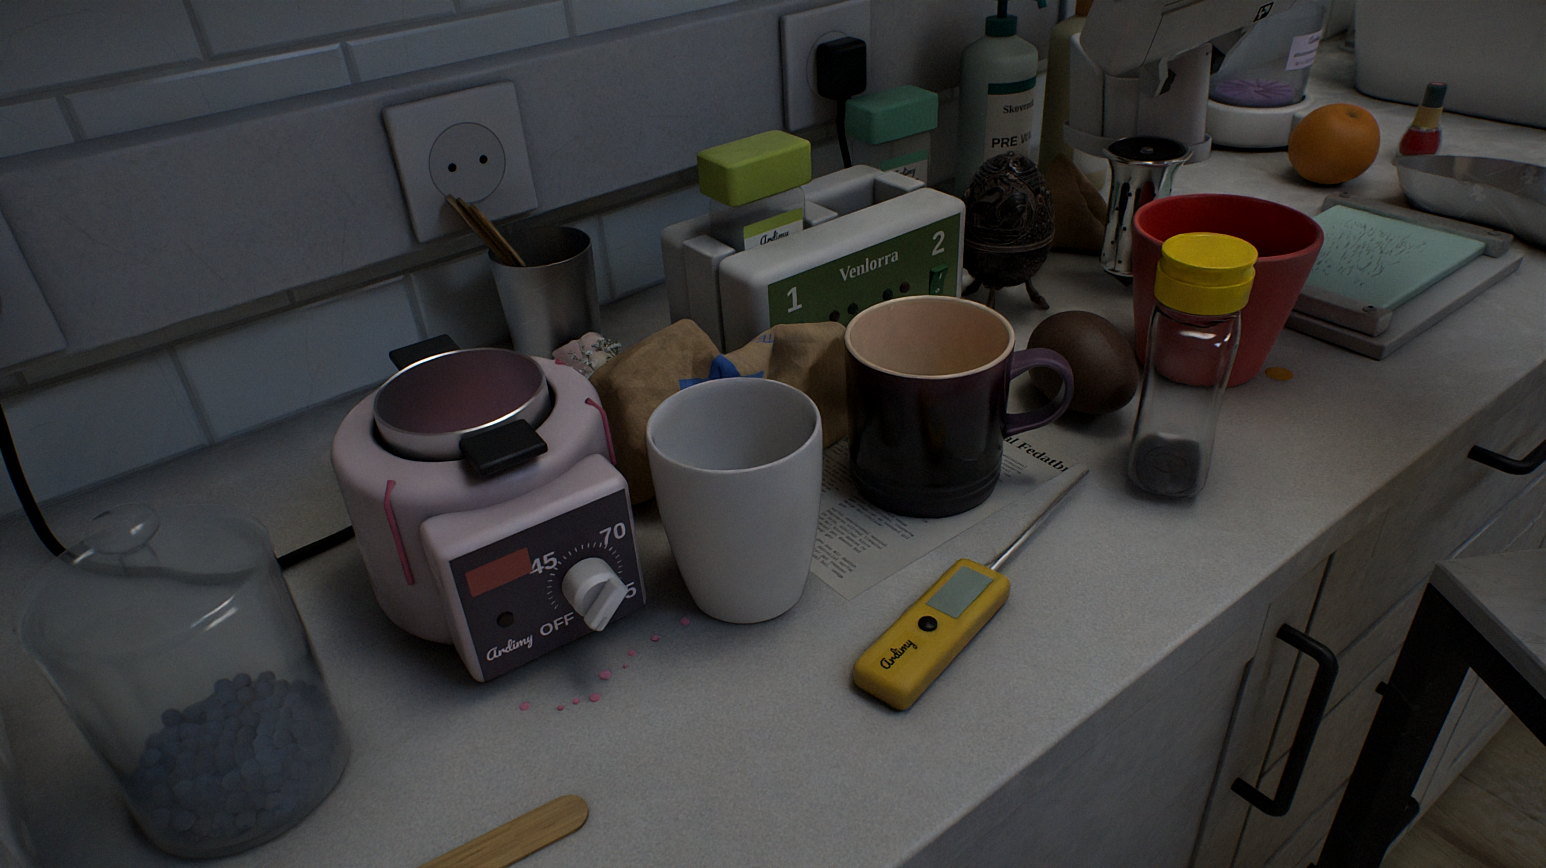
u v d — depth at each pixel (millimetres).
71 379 605
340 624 523
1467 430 627
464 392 531
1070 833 544
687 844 407
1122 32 650
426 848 412
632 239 802
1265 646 602
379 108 611
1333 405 635
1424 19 1035
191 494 627
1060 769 455
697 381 553
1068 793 506
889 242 656
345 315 688
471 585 440
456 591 439
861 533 559
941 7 848
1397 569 727
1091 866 587
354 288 684
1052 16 935
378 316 702
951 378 511
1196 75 734
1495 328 700
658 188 797
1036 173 694
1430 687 594
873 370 523
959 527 558
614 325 781
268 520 600
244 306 646
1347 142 882
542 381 488
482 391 533
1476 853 1357
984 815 425
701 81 738
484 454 444
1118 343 611
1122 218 740
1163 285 520
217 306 602
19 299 534
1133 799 584
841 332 608
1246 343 631
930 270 689
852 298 657
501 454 443
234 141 571
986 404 529
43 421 605
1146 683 475
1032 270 720
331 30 612
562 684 481
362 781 441
